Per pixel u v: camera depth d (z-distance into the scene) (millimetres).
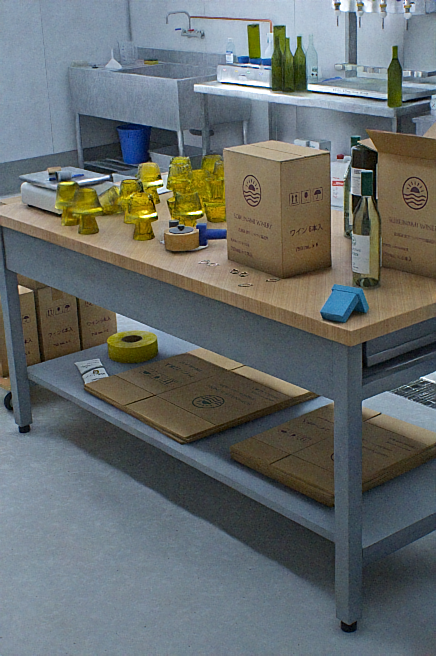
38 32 8198
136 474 3951
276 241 3091
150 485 3868
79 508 3736
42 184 3915
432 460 3419
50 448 4182
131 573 3344
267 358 3009
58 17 8272
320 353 2833
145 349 4299
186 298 3239
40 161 8450
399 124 5880
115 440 4223
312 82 6900
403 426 3548
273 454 3401
